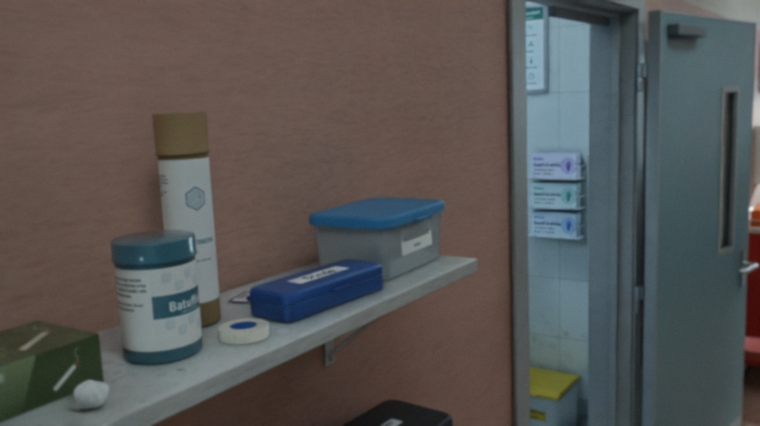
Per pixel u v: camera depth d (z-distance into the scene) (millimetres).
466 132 1549
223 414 1005
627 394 2742
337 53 1171
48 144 773
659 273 2630
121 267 709
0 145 731
